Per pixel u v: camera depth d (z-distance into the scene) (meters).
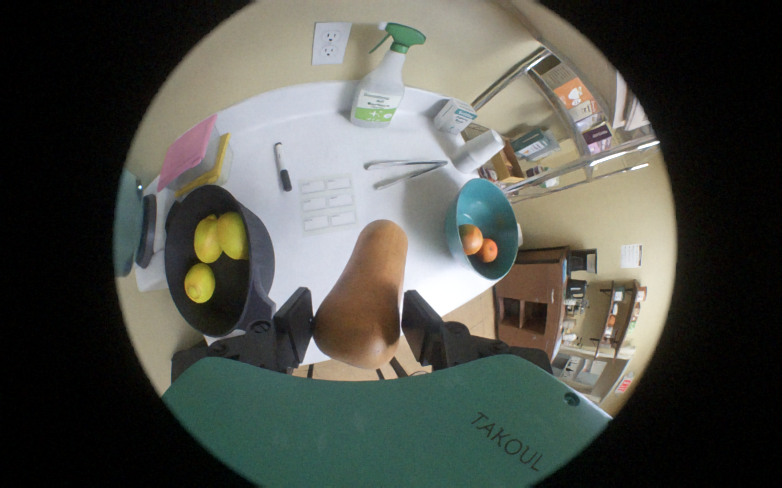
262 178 0.261
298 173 0.292
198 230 0.140
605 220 0.568
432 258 0.380
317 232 0.298
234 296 0.214
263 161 0.262
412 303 0.085
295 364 0.053
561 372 1.622
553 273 0.919
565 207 0.978
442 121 0.401
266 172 0.265
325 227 0.304
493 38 0.104
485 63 0.201
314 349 0.267
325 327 0.072
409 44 0.130
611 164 0.352
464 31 0.108
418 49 0.180
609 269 0.548
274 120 0.263
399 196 0.366
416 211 0.378
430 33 0.129
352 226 0.323
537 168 0.544
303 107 0.270
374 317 0.080
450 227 0.306
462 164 0.415
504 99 0.345
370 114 0.303
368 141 0.353
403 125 0.395
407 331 0.089
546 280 0.989
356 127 0.346
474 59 0.195
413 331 0.080
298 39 0.086
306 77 0.195
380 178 0.355
